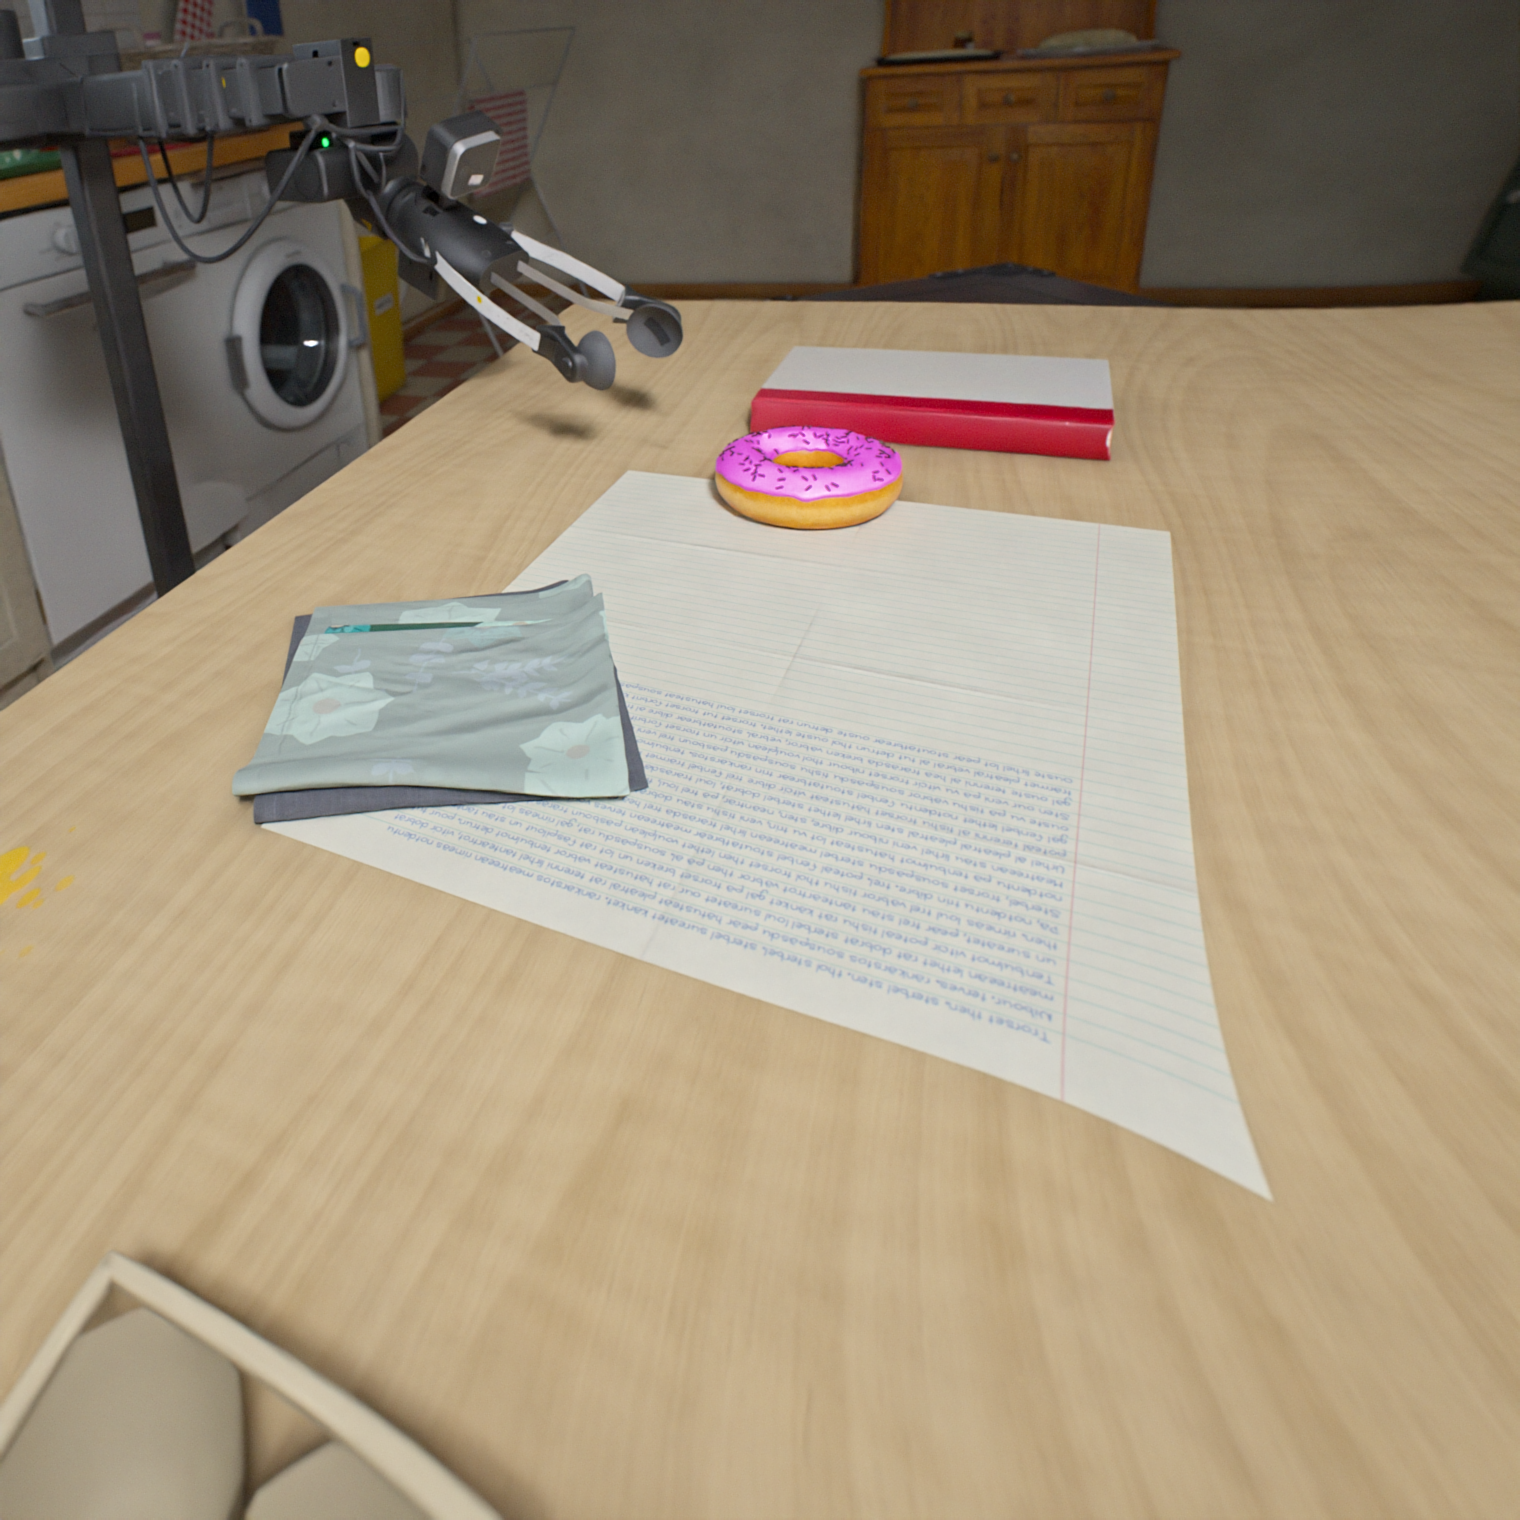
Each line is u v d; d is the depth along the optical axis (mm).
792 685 477
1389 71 3273
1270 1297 253
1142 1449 232
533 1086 305
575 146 4390
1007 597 529
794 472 611
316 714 474
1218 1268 255
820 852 380
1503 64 3215
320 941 364
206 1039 330
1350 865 354
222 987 349
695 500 672
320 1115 302
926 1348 239
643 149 4279
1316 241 3461
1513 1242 271
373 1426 205
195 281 2180
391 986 343
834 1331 241
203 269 2199
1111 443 695
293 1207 277
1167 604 507
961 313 1017
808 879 369
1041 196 3407
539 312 743
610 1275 254
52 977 358
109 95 882
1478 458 628
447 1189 278
